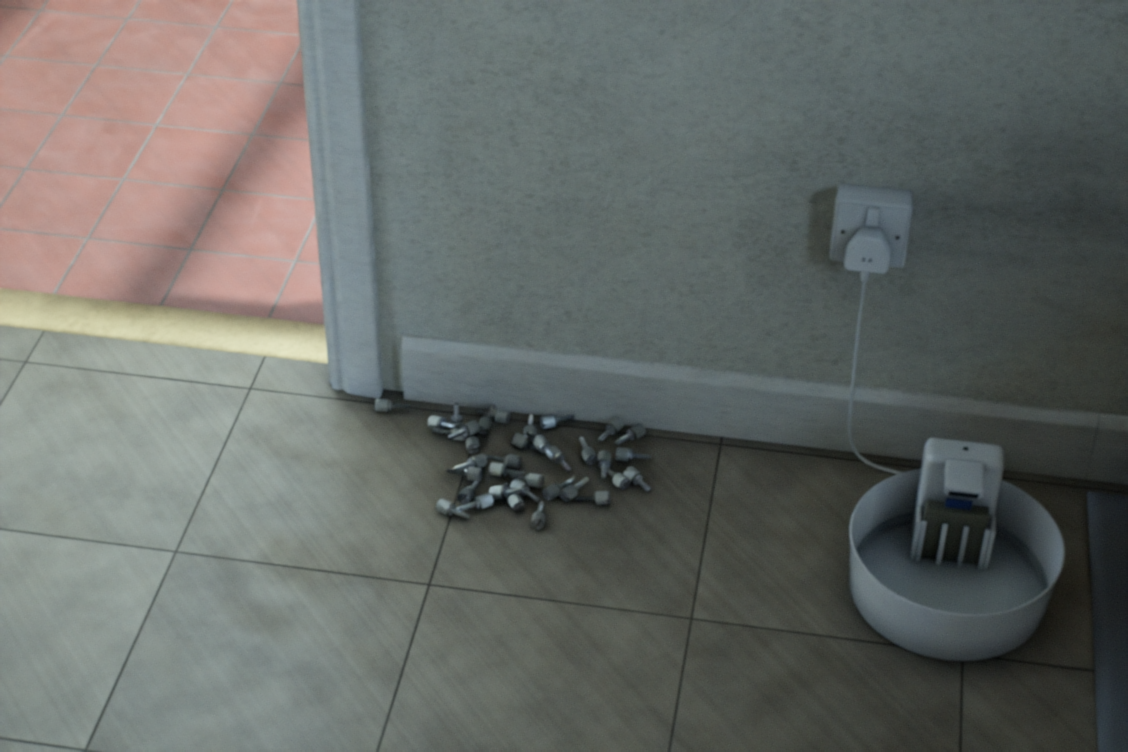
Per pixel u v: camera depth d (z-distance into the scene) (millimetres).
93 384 2591
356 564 2341
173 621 2269
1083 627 2270
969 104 2177
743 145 2260
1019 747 2135
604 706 2176
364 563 2342
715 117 2243
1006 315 2345
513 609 2287
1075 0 2079
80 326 2677
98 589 2307
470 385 2537
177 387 2587
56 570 2331
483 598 2300
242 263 2795
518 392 2531
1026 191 2234
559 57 2229
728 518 2405
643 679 2206
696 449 2500
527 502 2424
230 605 2289
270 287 2753
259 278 2769
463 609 2286
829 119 2219
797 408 2469
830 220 2304
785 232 2325
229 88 3151
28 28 3292
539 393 2526
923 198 2263
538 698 2184
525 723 2157
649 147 2283
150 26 3299
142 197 2918
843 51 2163
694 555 2356
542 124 2288
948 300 2346
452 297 2471
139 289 2748
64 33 3280
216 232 2852
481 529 2388
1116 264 2274
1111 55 2111
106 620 2270
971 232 2281
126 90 3145
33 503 2418
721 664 2224
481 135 2312
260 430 2523
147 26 3299
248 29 3293
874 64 2166
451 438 2478
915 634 2212
